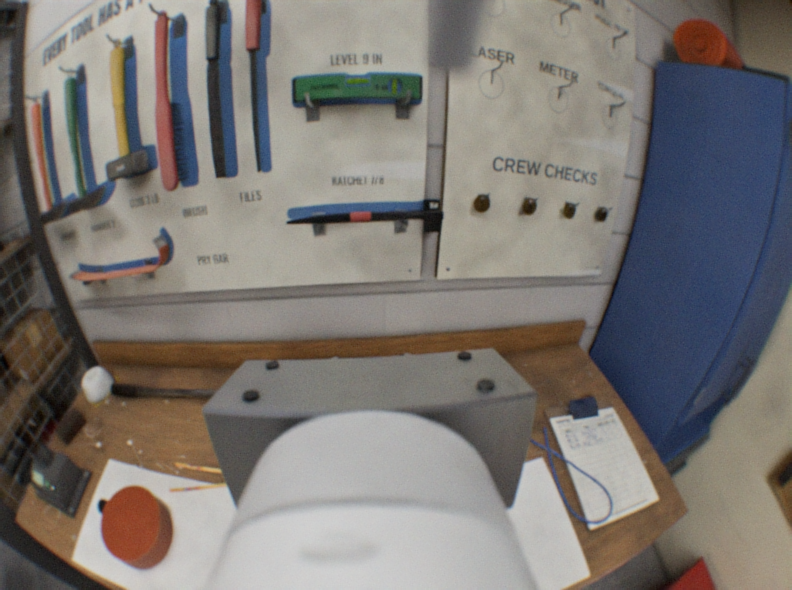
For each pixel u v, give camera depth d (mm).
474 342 797
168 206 538
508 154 558
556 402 668
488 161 564
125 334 708
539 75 472
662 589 540
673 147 461
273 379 110
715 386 431
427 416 89
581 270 715
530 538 403
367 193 581
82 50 301
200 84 429
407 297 731
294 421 88
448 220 622
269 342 751
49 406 754
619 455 502
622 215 663
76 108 349
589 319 836
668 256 540
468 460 63
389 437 61
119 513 335
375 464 52
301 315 729
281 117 489
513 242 659
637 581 692
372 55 449
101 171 463
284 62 438
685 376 478
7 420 332
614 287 784
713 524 503
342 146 530
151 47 362
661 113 468
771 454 325
